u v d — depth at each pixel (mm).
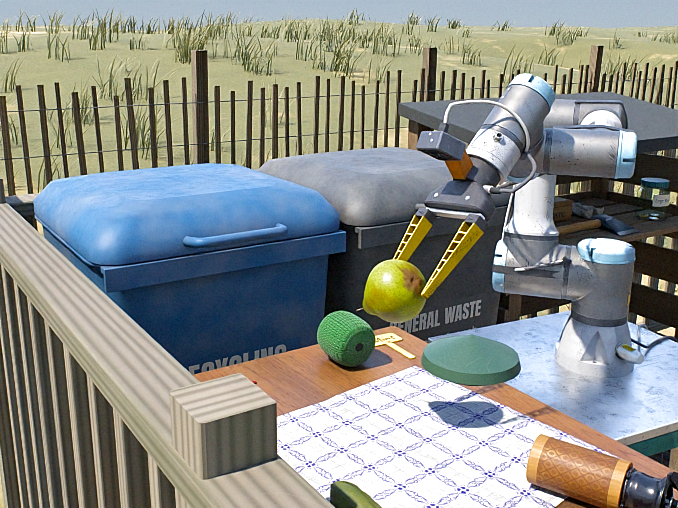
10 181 4469
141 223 1282
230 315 1418
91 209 1337
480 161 948
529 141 963
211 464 671
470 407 1047
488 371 553
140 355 926
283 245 1412
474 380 551
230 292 1404
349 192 1546
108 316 1051
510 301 1962
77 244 1322
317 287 1513
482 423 1003
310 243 1444
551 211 1255
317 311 1531
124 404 828
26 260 1302
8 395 1764
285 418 1012
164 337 1356
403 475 884
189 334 1382
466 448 943
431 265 1665
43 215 1520
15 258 1313
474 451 936
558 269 1231
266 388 1099
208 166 1686
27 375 1506
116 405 857
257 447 694
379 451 934
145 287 1308
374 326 1624
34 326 1371
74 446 1218
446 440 960
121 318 1045
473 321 1790
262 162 5388
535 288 1253
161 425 763
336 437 964
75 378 1172
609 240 1260
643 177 2572
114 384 855
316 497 647
